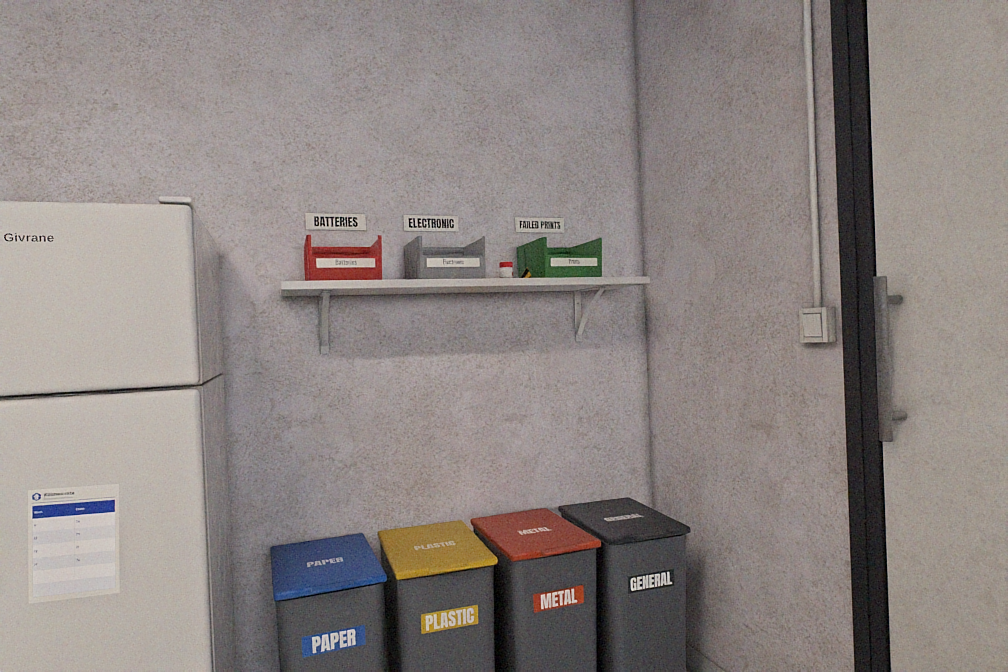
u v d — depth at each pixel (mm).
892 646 1435
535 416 2206
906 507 1388
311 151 1973
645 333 2348
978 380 1233
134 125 1818
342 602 1576
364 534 2018
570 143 2255
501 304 2169
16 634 1190
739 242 1852
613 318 2306
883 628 1448
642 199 2331
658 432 2295
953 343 1276
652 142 2255
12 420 1190
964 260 1249
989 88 1193
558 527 1933
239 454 1902
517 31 2193
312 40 1975
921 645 1368
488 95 2158
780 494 1739
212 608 1360
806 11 1565
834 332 1540
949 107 1264
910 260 1356
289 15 1954
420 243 1815
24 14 1734
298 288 1688
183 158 1858
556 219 2230
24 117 1733
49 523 1207
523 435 2192
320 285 1706
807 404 1636
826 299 1566
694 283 2060
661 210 2219
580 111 2268
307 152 1969
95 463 1232
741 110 1821
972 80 1221
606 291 2297
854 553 1509
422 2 2087
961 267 1255
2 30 1718
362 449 2017
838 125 1502
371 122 2032
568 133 2252
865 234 1450
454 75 2120
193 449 1287
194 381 1291
